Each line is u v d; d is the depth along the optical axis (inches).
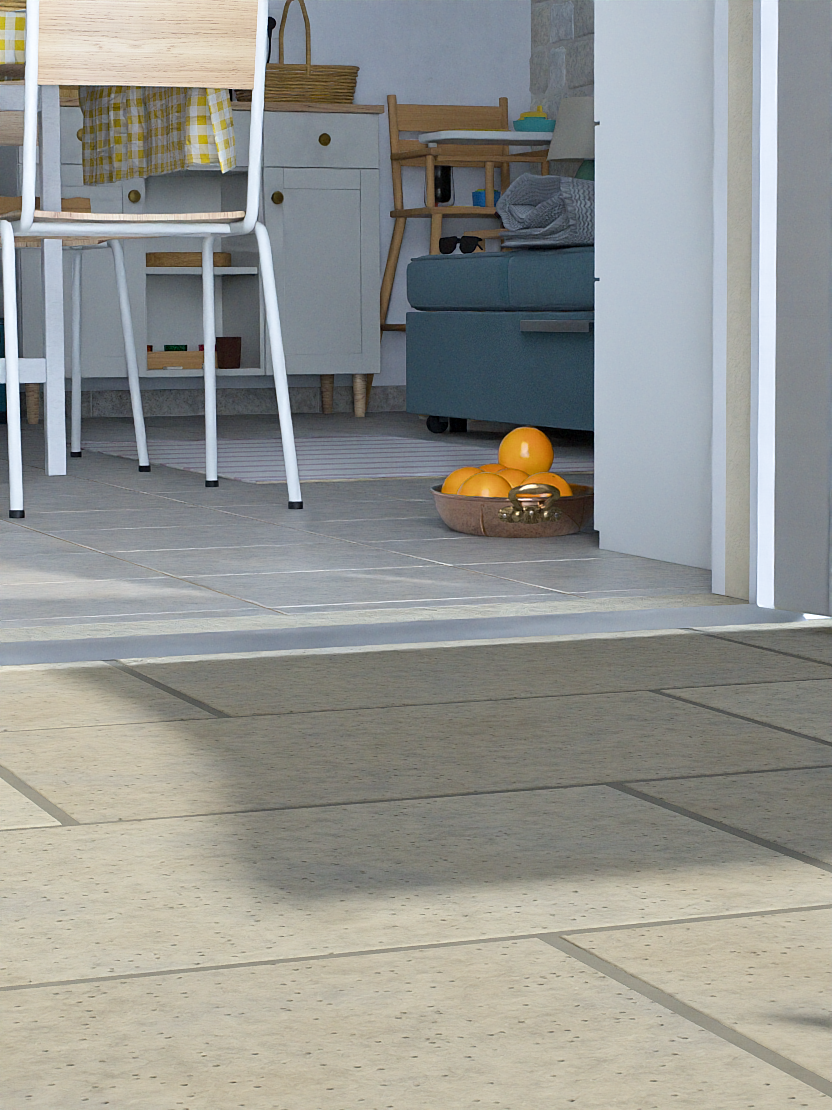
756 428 102.94
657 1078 41.35
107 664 89.70
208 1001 46.07
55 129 187.67
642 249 125.20
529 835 60.36
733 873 56.23
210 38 153.77
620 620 98.61
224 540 136.96
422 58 301.34
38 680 85.92
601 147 128.93
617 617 98.84
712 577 110.60
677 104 121.24
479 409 236.55
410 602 107.86
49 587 114.41
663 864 57.17
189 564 124.32
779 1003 45.75
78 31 151.28
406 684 84.50
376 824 61.72
